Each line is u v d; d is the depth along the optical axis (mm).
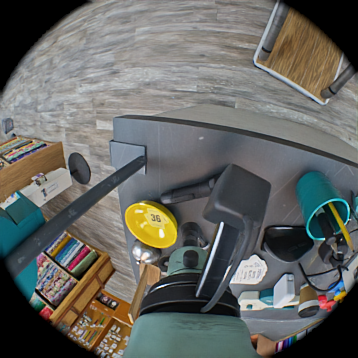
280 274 372
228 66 968
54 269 1874
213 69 1006
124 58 1128
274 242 299
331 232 151
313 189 213
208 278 81
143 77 1163
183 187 329
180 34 944
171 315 72
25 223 127
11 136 2230
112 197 1794
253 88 983
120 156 358
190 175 331
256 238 278
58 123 1638
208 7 787
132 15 931
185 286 90
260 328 571
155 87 1175
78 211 187
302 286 359
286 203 293
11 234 107
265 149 268
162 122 304
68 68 1298
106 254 2397
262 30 771
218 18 816
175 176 342
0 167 1085
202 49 961
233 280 396
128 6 890
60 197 2249
